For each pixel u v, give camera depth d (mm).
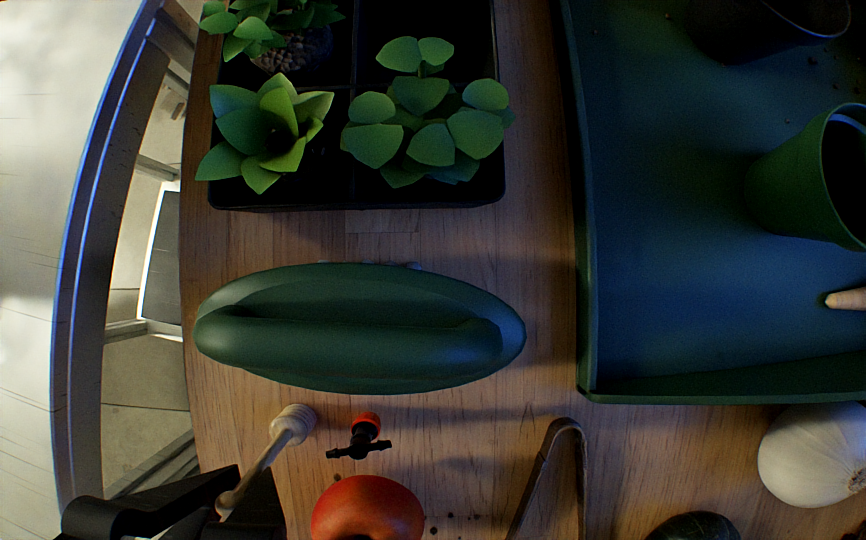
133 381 1157
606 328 242
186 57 265
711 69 237
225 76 200
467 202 199
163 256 897
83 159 203
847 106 161
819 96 238
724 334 243
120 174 241
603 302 241
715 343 243
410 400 247
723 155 239
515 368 247
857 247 166
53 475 208
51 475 208
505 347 203
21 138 200
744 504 253
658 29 236
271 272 202
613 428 249
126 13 199
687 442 250
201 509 143
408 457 248
